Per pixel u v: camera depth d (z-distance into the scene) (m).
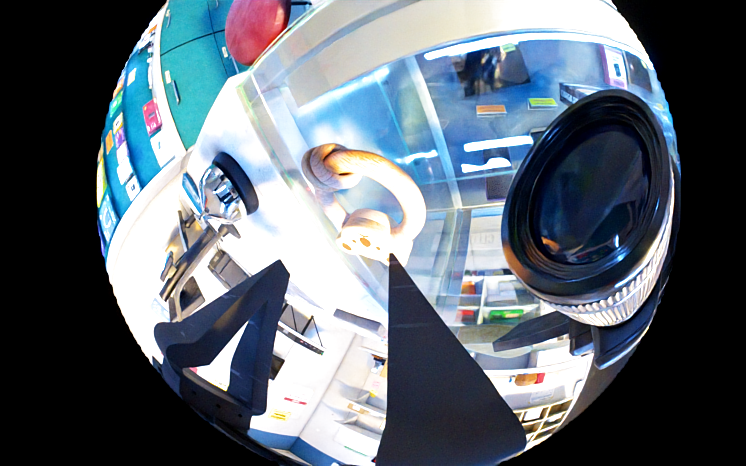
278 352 1.057
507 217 0.066
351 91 0.256
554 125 0.061
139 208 0.385
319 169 0.095
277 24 0.333
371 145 0.286
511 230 0.062
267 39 0.360
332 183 0.097
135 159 0.407
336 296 0.305
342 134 0.235
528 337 0.102
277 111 0.137
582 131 0.051
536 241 0.055
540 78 0.349
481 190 0.606
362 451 0.576
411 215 0.105
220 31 0.592
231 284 0.630
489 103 0.446
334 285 0.271
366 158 0.095
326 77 0.101
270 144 0.153
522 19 0.051
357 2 0.069
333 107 0.224
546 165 0.066
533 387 0.701
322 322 1.499
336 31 0.082
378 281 0.229
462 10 0.059
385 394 1.140
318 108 0.204
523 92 0.391
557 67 0.308
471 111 0.478
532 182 0.068
